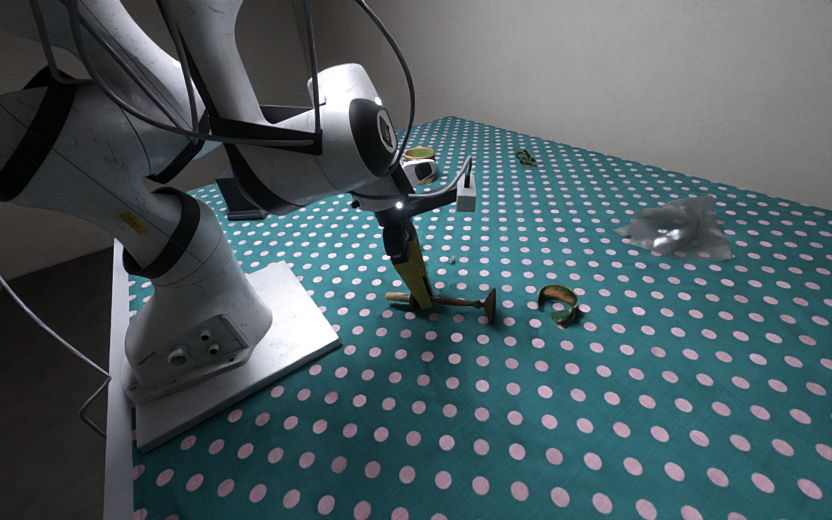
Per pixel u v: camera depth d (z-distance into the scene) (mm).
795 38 765
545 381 488
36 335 1974
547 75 1264
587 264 686
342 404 485
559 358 516
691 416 433
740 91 869
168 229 431
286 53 2855
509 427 440
